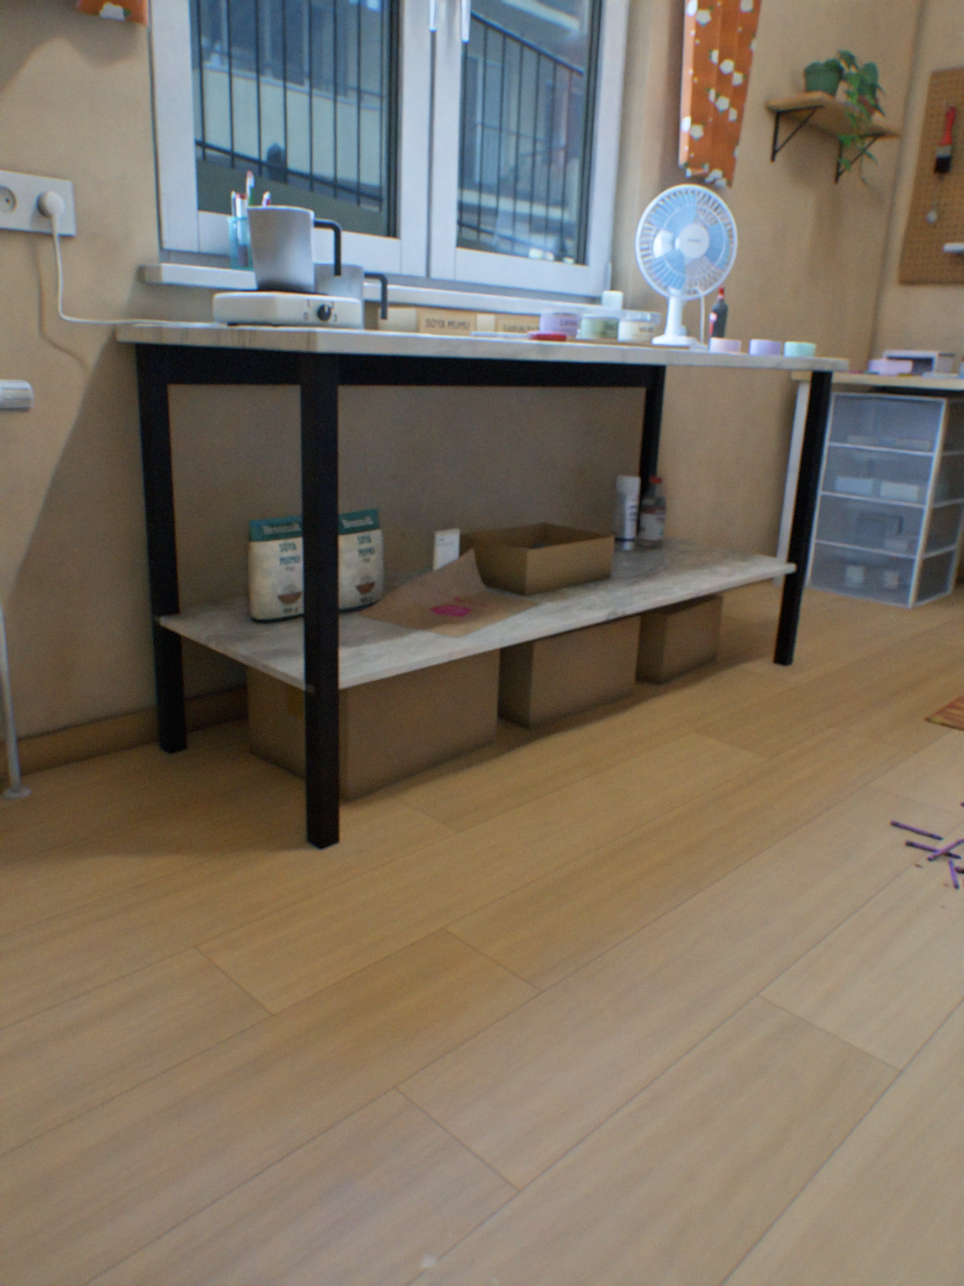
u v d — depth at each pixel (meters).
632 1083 1.084
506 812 1.710
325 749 1.509
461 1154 0.978
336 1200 0.918
